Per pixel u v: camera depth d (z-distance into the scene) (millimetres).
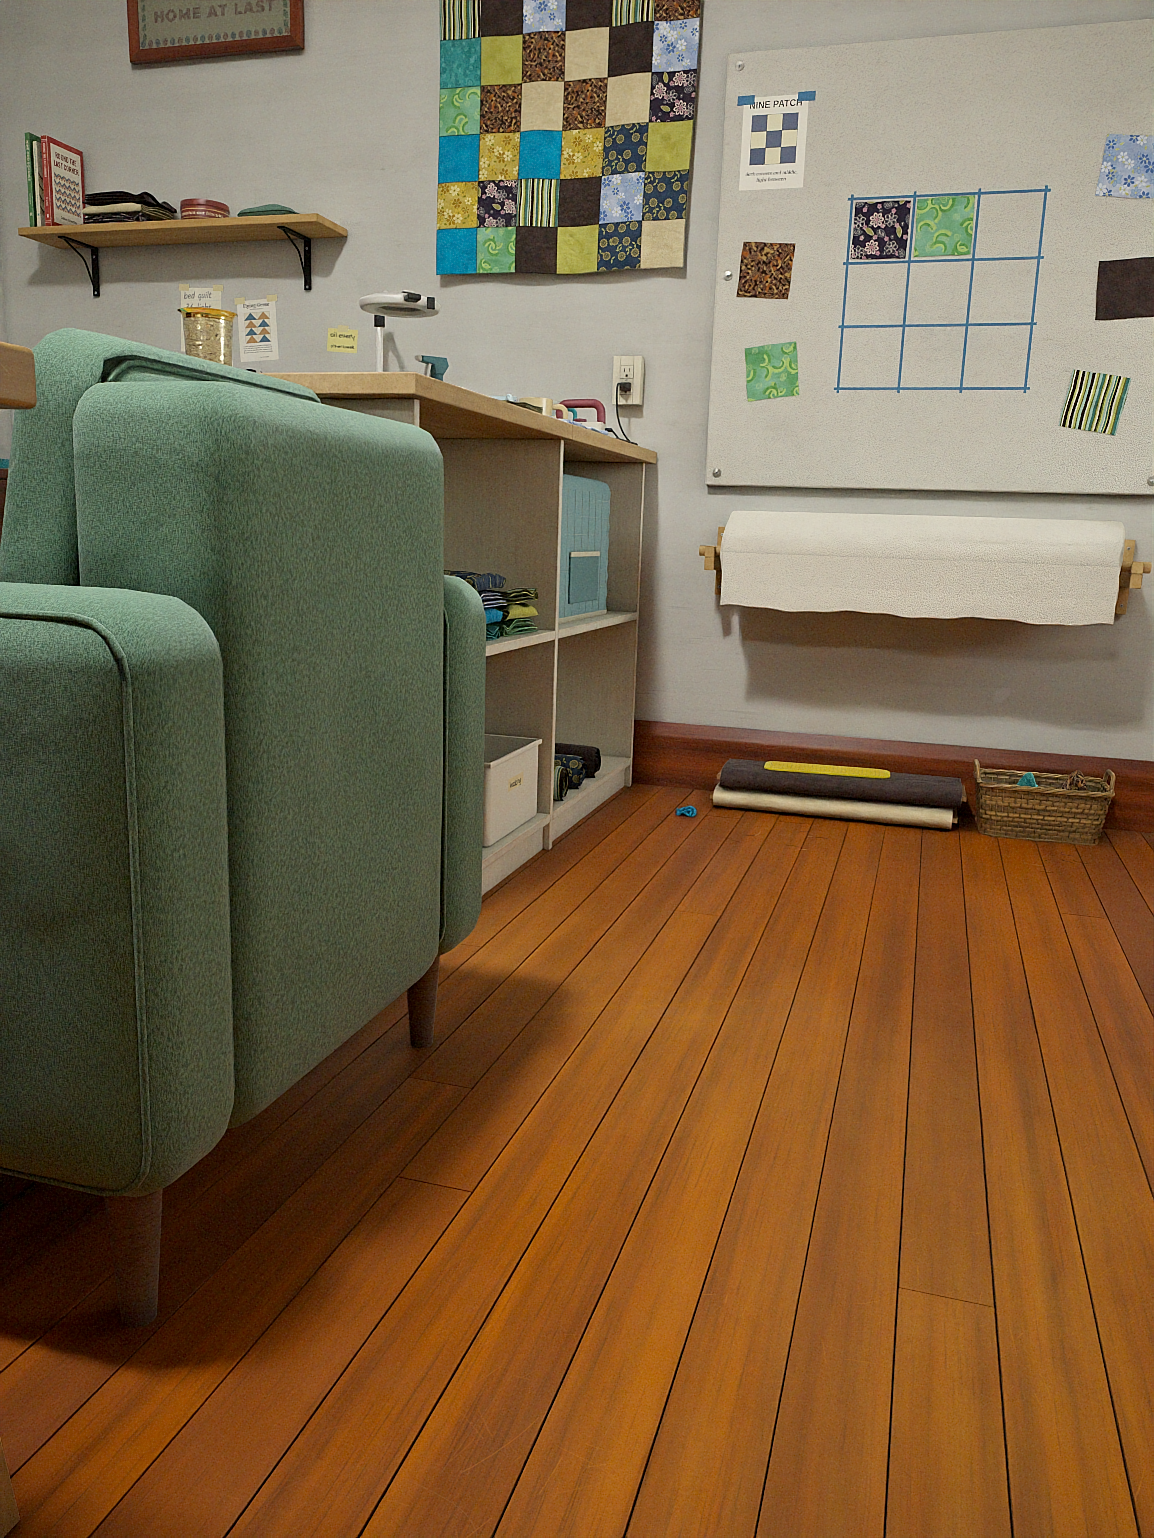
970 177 2590
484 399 1809
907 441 2728
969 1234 1118
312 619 999
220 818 891
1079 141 2517
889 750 2885
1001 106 2548
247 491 898
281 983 1009
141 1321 949
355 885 1117
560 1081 1400
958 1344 963
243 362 3219
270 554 928
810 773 2782
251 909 959
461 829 1373
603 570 2797
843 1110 1353
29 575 962
